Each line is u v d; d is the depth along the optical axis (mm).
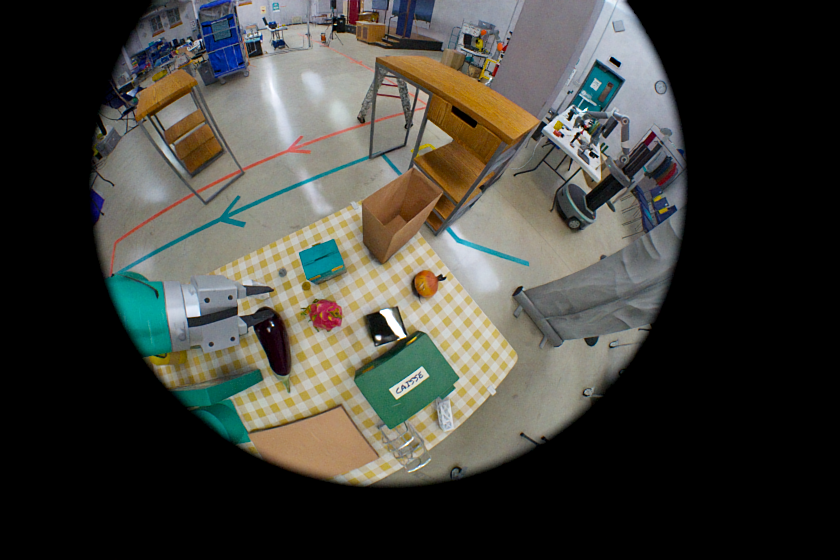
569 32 603
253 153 1714
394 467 155
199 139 1415
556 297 835
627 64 1866
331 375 315
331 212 1420
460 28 5326
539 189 1936
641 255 366
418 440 187
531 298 1020
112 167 1145
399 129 2269
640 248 372
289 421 210
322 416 231
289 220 1321
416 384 275
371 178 1696
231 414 165
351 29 7365
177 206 1165
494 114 750
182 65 2832
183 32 6090
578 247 1443
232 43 2414
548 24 679
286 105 2388
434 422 249
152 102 596
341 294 452
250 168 1583
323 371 318
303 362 323
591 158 1286
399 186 469
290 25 10905
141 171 1273
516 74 1031
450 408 256
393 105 2675
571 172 2362
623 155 987
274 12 8039
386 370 292
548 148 2697
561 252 1394
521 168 2143
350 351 362
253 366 282
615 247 1468
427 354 320
